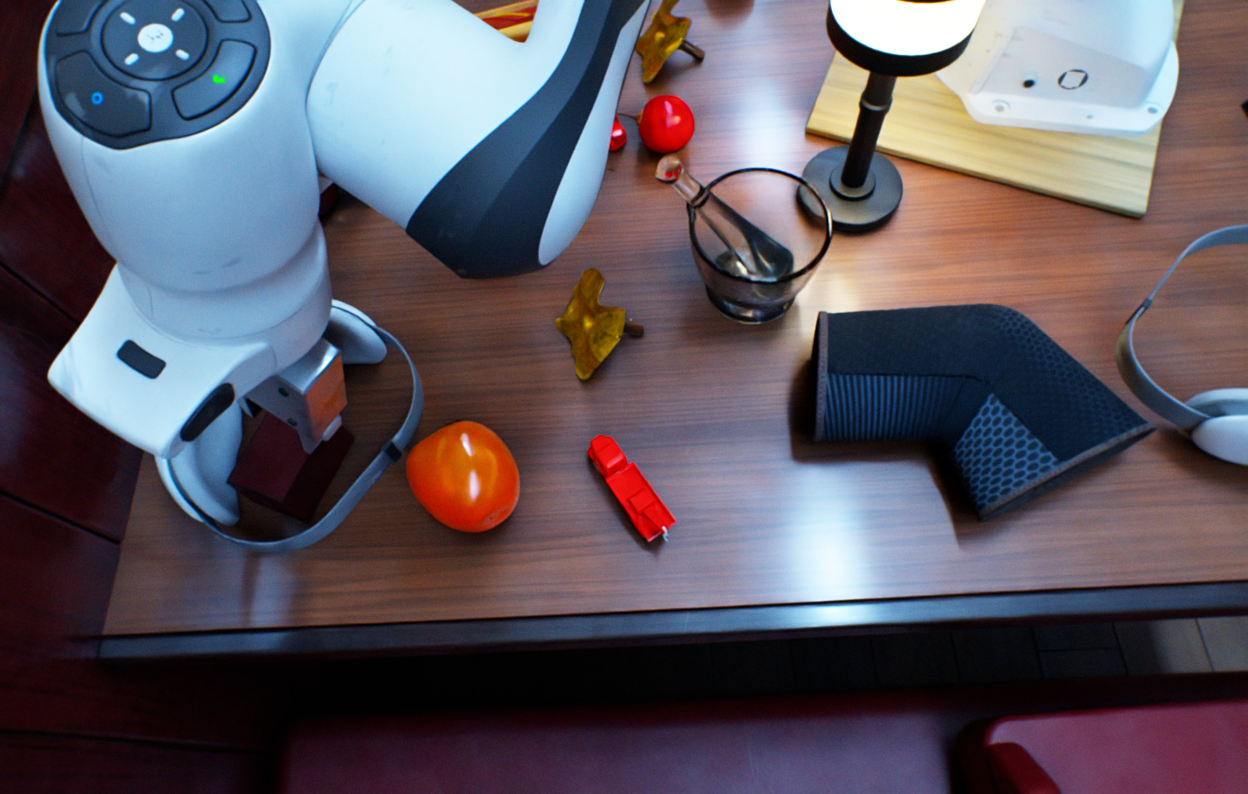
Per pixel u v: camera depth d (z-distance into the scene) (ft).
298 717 2.905
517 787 2.702
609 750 2.731
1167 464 2.035
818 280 2.338
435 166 1.080
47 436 1.899
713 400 2.200
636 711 2.796
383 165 1.105
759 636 1.976
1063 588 1.927
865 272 2.339
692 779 2.675
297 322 1.260
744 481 2.096
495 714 2.832
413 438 2.215
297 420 1.583
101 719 2.021
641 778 2.687
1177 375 2.135
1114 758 2.354
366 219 2.550
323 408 1.567
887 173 2.420
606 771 2.704
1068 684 2.753
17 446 1.808
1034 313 2.244
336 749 2.793
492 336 2.335
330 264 2.485
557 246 1.191
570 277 2.403
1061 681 2.778
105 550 2.073
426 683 4.302
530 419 2.214
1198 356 2.154
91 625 2.005
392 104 1.070
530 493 2.123
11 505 1.781
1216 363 2.142
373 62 1.068
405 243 2.499
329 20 1.050
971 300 2.275
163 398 1.199
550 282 2.400
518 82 1.060
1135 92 2.379
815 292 2.322
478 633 1.977
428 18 1.097
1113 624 4.183
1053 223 2.365
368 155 1.106
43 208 1.933
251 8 0.904
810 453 2.116
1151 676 2.780
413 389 2.279
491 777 2.721
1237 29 2.633
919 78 2.595
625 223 2.473
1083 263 2.301
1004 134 2.475
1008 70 2.414
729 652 4.261
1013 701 2.716
